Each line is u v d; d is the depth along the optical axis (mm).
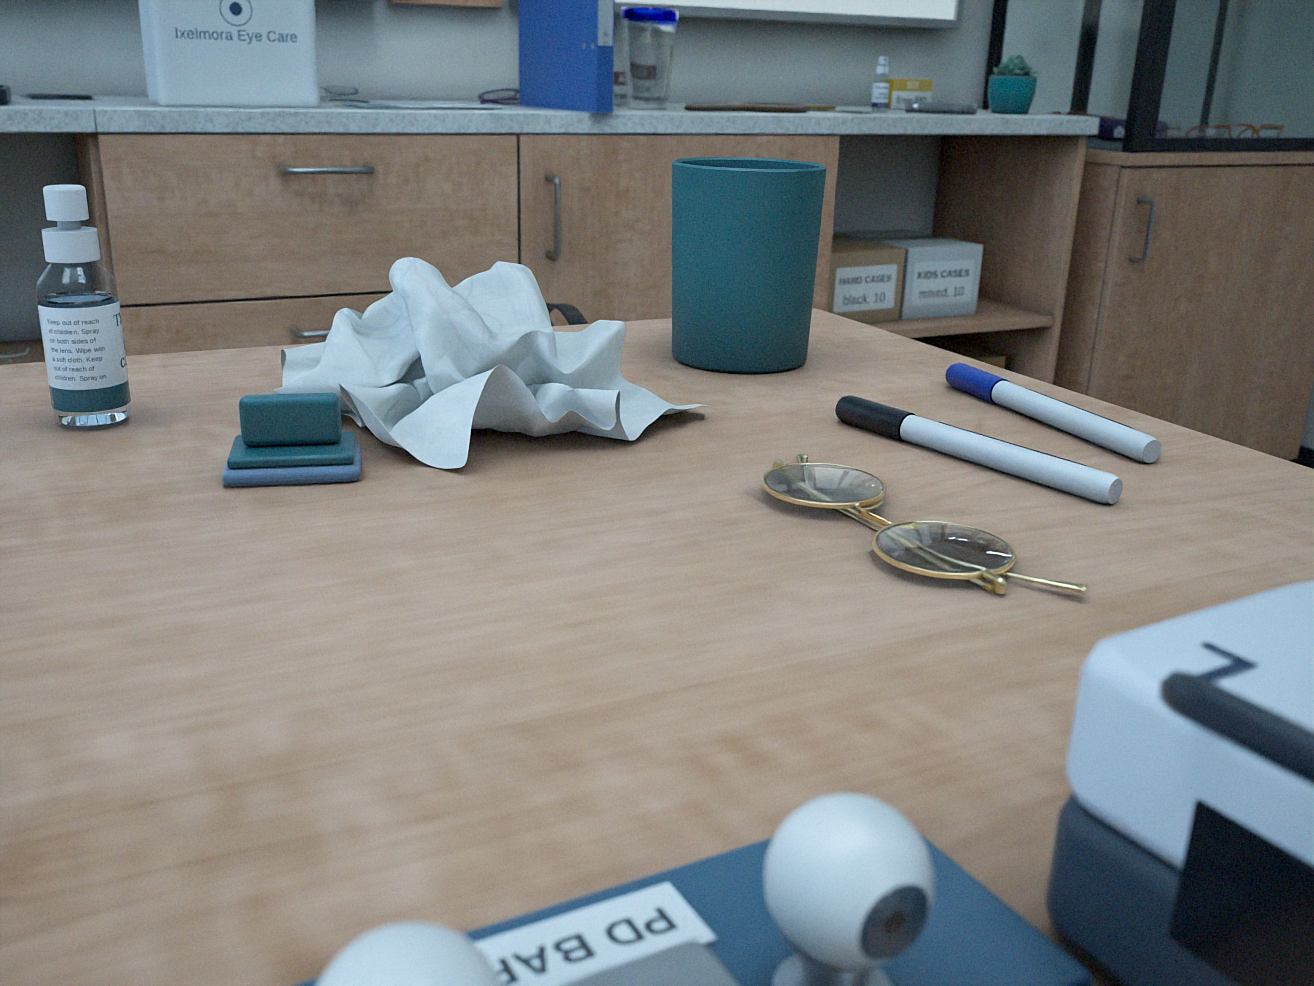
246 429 427
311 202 1658
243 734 269
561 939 196
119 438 470
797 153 1964
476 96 2128
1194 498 438
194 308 1634
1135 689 185
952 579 362
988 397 553
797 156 1966
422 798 248
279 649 308
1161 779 182
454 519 398
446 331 475
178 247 1602
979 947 198
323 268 1692
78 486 417
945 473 457
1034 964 194
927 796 253
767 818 244
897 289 2238
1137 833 189
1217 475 464
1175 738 179
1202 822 176
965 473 458
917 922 170
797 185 568
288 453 425
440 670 300
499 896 219
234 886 220
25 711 276
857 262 2175
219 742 266
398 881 223
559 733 273
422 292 476
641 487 433
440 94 2100
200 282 1627
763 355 592
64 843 230
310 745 265
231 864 226
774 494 414
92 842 231
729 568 365
